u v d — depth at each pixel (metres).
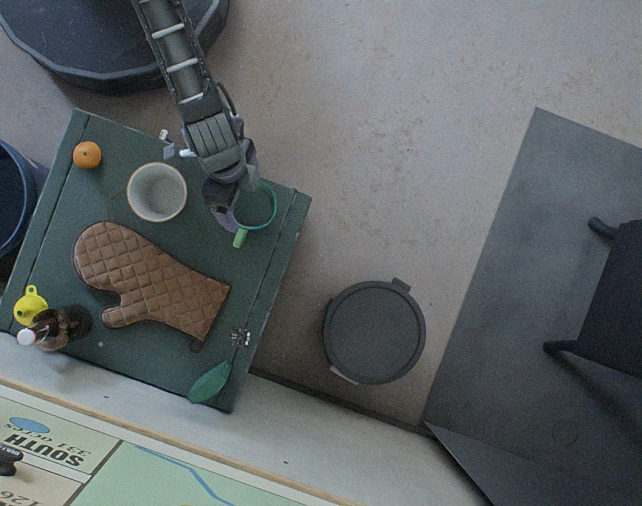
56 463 0.821
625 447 2.070
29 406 0.976
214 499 0.891
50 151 1.986
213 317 1.373
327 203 2.025
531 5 2.046
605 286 1.844
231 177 1.135
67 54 1.738
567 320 2.057
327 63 2.020
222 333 1.397
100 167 1.382
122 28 1.743
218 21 1.849
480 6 2.039
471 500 1.438
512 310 2.049
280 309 2.022
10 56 1.977
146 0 0.947
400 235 2.036
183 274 1.365
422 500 1.303
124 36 1.744
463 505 1.376
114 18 1.742
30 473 0.769
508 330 2.049
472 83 2.041
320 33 2.018
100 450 0.912
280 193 1.399
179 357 1.394
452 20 2.036
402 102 2.032
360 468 1.366
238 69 2.008
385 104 2.029
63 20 1.736
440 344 2.045
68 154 1.379
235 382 1.400
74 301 1.383
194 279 1.366
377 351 1.794
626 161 2.060
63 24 1.736
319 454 1.356
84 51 1.739
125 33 1.744
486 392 2.048
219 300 1.370
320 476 1.215
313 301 2.026
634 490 2.073
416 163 2.036
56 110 1.985
